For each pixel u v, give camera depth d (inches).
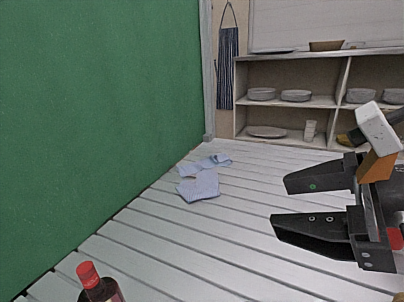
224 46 82.24
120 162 23.98
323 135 78.83
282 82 80.94
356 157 9.79
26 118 15.15
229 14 78.65
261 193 26.30
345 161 9.56
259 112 89.90
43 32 15.47
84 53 18.31
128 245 20.28
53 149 17.15
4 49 13.52
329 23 68.55
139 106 25.14
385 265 5.93
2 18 13.23
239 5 76.01
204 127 42.82
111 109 21.80
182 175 30.67
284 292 15.52
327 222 7.34
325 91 76.10
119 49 21.54
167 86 29.64
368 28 65.15
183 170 31.61
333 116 66.98
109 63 20.94
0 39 13.28
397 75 65.89
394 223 7.08
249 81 86.09
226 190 27.30
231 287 16.08
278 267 17.32
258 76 83.75
